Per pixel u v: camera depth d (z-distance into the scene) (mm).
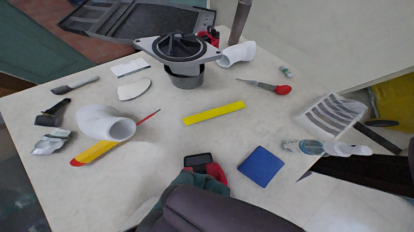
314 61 1048
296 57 1130
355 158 469
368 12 681
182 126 232
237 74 298
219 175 182
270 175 197
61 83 257
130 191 183
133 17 653
